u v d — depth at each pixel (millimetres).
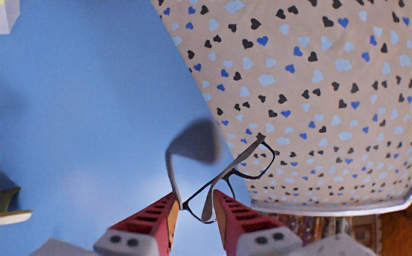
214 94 494
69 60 193
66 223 168
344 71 240
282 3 222
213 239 498
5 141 93
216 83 463
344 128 321
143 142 331
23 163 122
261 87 398
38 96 149
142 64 336
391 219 1508
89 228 202
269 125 464
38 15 101
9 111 99
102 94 258
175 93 420
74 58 201
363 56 183
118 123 286
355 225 2624
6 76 82
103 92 259
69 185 191
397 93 152
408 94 121
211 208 119
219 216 88
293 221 1185
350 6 129
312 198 562
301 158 473
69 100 202
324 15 187
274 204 729
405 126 162
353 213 423
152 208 77
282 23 257
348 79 244
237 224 57
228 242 63
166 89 395
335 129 342
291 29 255
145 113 341
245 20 294
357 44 177
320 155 421
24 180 119
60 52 173
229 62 396
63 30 165
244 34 322
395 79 141
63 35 169
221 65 414
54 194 164
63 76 187
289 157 499
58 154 182
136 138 318
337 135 347
